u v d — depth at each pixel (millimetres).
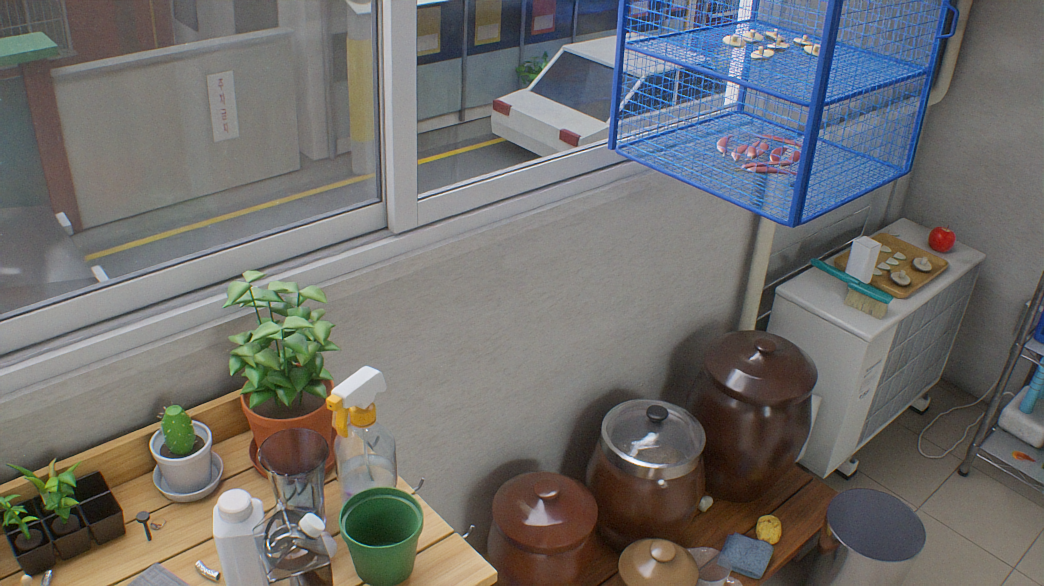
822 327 2195
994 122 2463
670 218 1881
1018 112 2398
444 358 1583
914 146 1479
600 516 1873
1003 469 2346
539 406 1856
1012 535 2244
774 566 1932
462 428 1709
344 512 1060
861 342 2117
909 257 2449
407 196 1385
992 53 2402
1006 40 2358
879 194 2700
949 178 2631
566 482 1743
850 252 2230
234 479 1205
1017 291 2567
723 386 1922
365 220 1388
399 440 1598
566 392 1903
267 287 1270
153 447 1145
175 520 1129
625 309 1916
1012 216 2509
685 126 1649
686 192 1879
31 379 1071
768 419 1912
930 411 2706
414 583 1073
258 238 1271
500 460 1847
